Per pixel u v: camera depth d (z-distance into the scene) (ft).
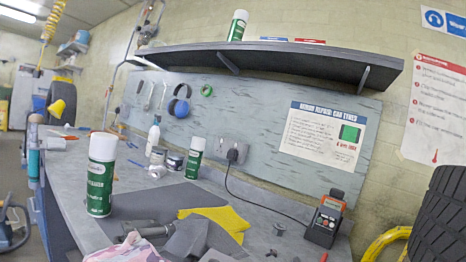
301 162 2.231
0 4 3.604
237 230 1.590
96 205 1.135
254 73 2.665
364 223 1.836
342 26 2.037
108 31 5.739
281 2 2.474
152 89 3.752
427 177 1.490
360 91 1.843
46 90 9.579
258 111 2.548
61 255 2.401
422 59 1.520
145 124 3.798
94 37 6.630
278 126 2.400
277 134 2.402
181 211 1.613
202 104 3.037
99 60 5.820
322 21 2.172
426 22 1.433
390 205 1.699
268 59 2.101
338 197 1.577
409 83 1.630
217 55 2.266
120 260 0.826
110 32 5.605
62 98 3.474
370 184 1.847
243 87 2.679
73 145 2.465
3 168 4.439
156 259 0.934
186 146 3.164
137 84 4.082
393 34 1.697
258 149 2.523
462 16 1.122
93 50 6.412
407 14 1.566
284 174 2.329
